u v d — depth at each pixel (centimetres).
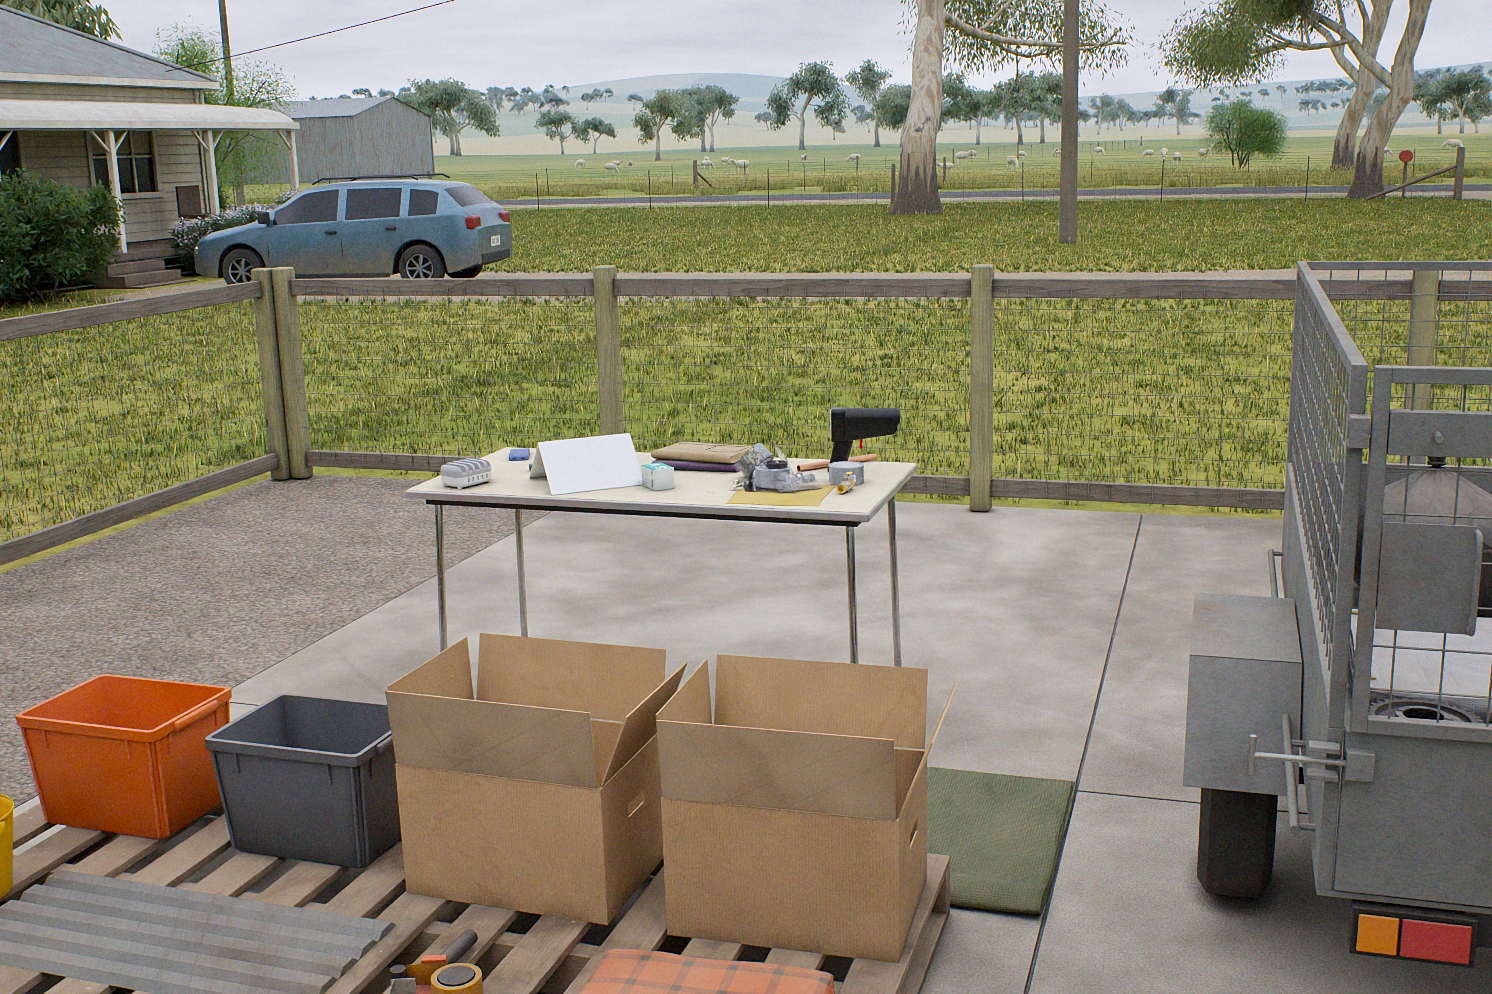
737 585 619.1
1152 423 947.1
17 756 458.4
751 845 304.2
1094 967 324.8
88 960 306.6
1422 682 333.9
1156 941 334.6
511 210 4950.6
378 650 549.4
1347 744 248.1
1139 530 688.6
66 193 2015.0
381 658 540.5
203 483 782.9
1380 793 248.2
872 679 331.5
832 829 298.6
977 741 450.4
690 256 2552.3
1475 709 324.7
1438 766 244.3
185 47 3594.0
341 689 509.8
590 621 576.8
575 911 321.6
